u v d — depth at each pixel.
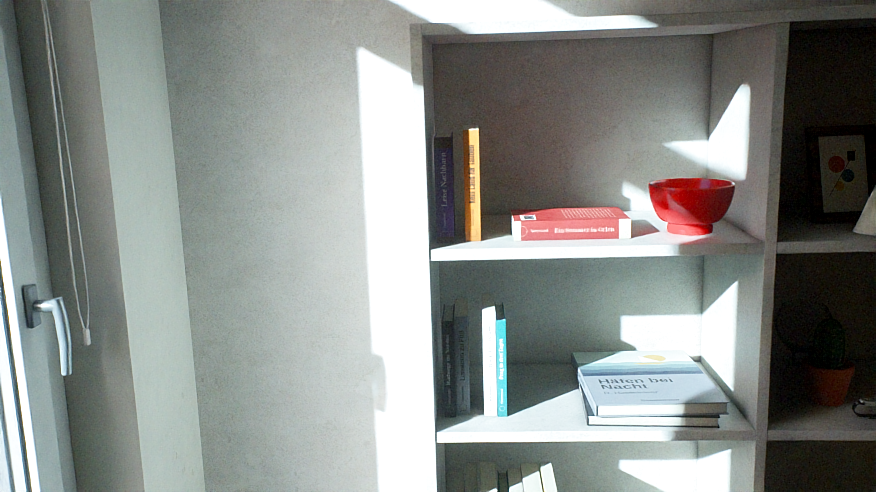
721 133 1.625
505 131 1.729
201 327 1.867
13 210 1.367
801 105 1.694
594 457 1.870
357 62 1.732
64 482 1.555
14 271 1.366
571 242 1.448
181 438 1.800
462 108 1.723
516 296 1.801
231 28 1.729
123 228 1.525
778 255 1.759
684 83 1.695
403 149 1.766
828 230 1.482
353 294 1.836
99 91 1.447
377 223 1.801
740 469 1.558
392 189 1.784
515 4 1.696
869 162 1.553
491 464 1.712
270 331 1.862
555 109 1.716
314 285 1.836
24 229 1.398
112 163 1.486
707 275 1.742
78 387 1.563
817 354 1.562
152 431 1.642
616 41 1.683
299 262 1.826
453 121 1.729
